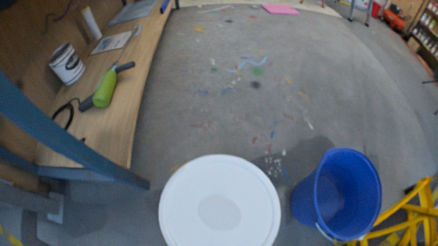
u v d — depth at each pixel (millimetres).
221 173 381
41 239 361
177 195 351
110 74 568
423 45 1497
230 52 1042
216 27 1235
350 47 1217
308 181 443
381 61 1172
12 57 276
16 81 327
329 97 857
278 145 705
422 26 1350
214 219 324
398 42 1684
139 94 595
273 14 1436
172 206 337
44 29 447
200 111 794
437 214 137
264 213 331
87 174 440
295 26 1315
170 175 633
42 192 470
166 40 1143
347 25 1543
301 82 911
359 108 823
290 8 1525
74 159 252
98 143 482
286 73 946
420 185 412
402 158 635
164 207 329
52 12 466
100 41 867
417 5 1243
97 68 704
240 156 680
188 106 809
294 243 489
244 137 725
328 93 874
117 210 537
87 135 497
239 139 720
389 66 1148
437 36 985
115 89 614
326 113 798
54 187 539
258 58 1013
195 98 836
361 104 841
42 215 438
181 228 311
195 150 692
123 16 1071
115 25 994
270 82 901
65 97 605
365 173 409
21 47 319
